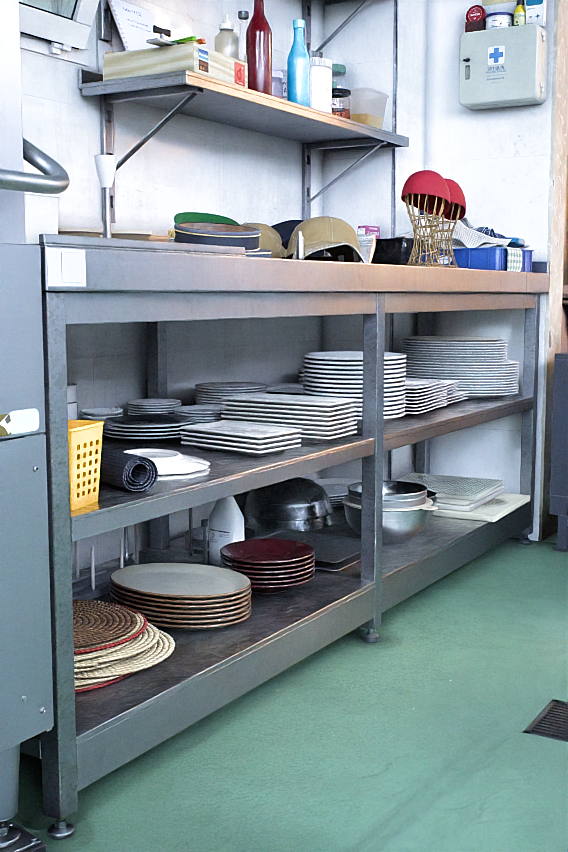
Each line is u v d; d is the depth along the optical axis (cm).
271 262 203.3
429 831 169.0
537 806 177.3
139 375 288.3
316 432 241.0
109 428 242.6
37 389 151.4
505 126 358.0
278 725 210.5
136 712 179.9
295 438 230.1
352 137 340.9
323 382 265.3
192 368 309.1
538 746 200.8
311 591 248.9
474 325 371.2
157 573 236.9
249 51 281.5
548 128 350.6
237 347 328.8
